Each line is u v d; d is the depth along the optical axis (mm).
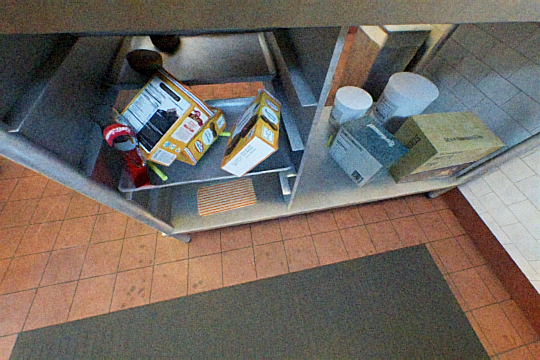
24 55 299
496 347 736
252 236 902
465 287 839
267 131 383
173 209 743
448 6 204
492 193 841
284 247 884
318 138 979
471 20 222
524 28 680
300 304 768
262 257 857
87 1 149
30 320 701
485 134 710
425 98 836
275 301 769
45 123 316
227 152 455
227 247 870
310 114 353
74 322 704
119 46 560
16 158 268
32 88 294
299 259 861
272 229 924
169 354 671
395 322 755
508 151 697
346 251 890
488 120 817
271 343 701
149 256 833
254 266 836
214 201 766
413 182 871
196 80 487
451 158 712
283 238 905
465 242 944
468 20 221
